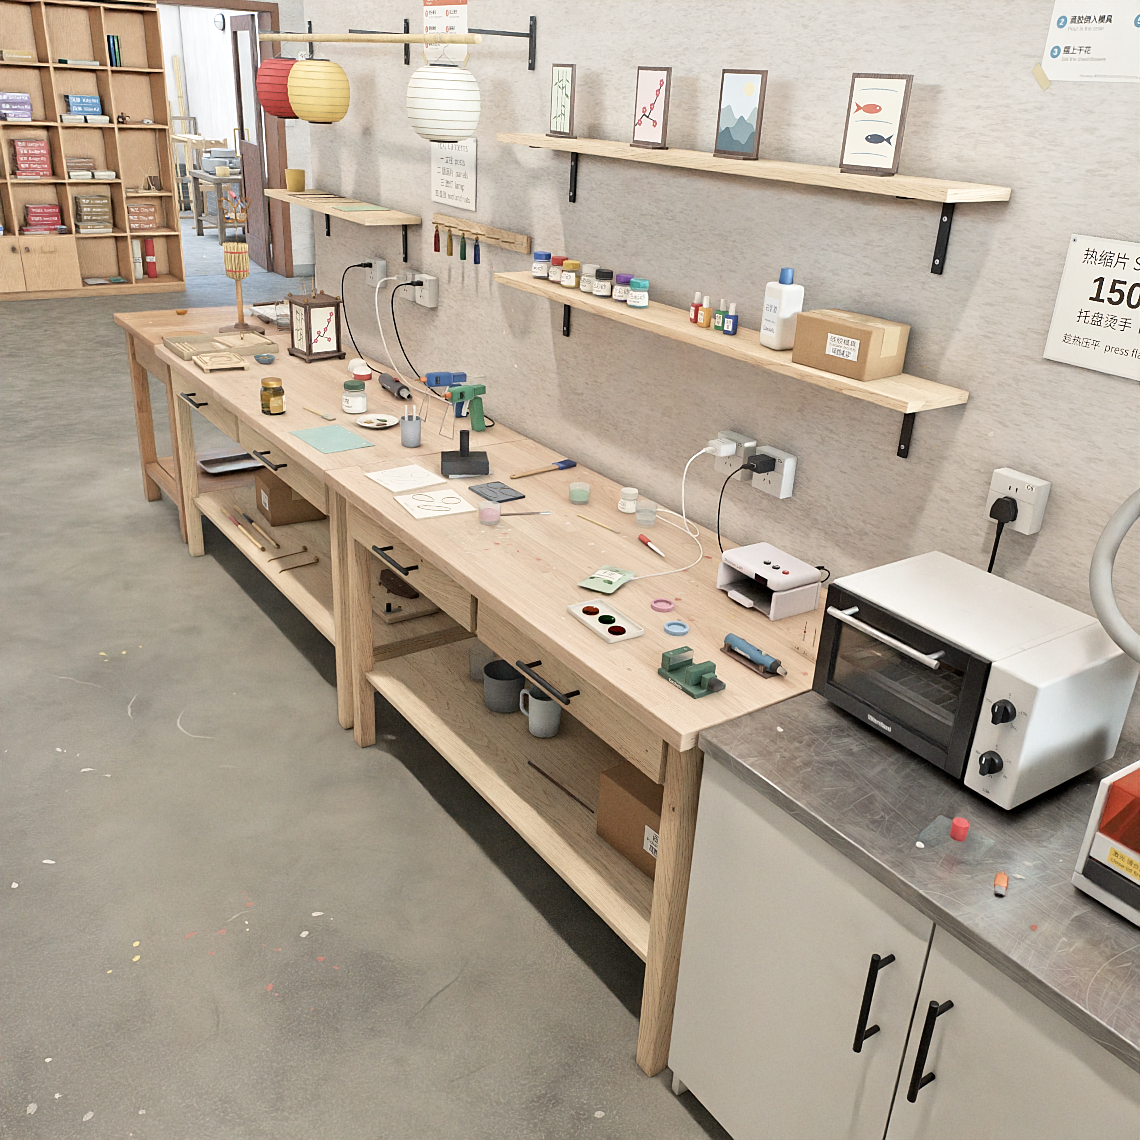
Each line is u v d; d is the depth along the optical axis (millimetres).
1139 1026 1207
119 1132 1920
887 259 1955
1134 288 1601
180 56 13023
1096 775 1655
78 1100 1974
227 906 2441
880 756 1673
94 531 4327
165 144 8532
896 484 2037
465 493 2638
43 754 2937
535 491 2675
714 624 2057
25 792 2783
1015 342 1781
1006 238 1758
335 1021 2162
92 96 8232
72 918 2386
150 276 8939
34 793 2781
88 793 2791
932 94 1818
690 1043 1932
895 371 1938
